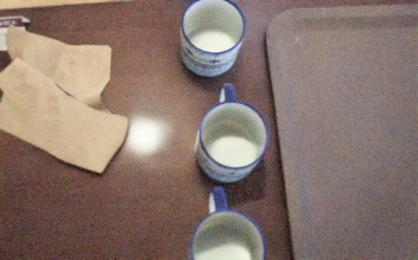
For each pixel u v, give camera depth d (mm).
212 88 909
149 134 877
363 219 829
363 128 885
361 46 941
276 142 876
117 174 851
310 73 920
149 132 878
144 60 926
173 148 869
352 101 902
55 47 897
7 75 870
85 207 831
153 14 960
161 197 839
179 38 943
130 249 809
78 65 918
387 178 854
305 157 864
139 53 931
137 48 935
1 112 874
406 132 883
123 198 837
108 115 844
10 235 813
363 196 843
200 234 813
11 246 807
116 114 889
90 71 913
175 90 907
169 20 956
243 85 912
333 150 870
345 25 950
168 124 884
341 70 923
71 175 849
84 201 834
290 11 945
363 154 868
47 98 853
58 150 846
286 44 938
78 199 835
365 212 833
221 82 914
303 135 878
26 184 843
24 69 858
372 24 952
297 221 810
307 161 862
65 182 845
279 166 861
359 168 859
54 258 802
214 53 832
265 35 949
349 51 937
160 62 925
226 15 904
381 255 810
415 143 877
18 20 889
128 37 942
